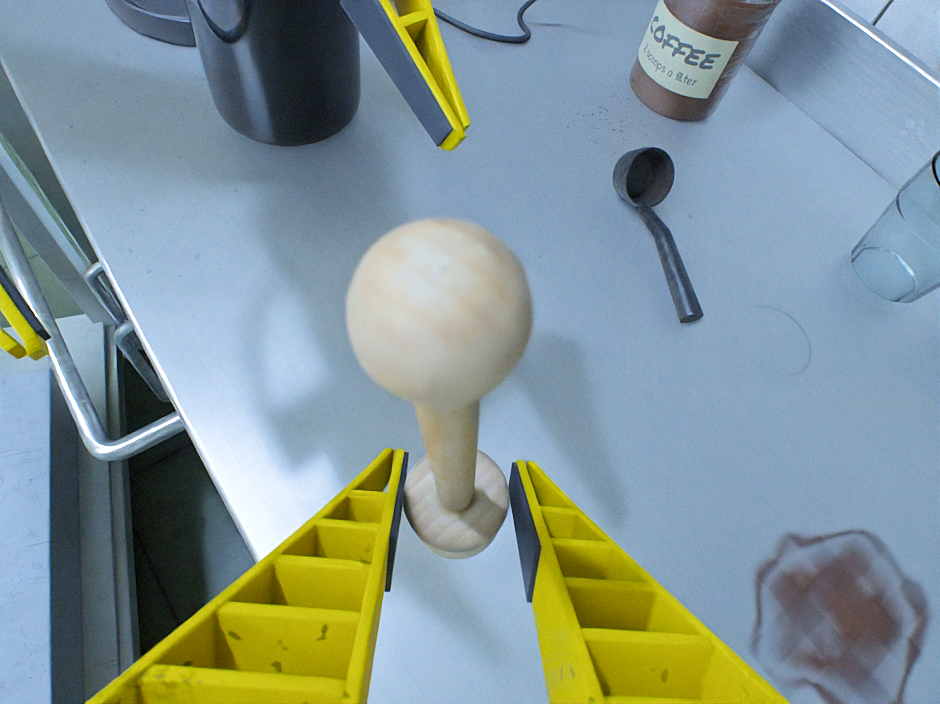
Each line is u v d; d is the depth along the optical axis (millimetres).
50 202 781
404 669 273
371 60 479
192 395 323
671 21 440
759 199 462
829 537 332
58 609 801
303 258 376
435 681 272
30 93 413
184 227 375
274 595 84
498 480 113
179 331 340
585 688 66
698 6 418
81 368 1052
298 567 83
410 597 288
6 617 768
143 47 451
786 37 511
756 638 301
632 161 407
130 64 440
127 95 424
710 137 491
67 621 818
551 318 380
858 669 300
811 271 432
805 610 311
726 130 498
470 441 63
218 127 421
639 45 542
